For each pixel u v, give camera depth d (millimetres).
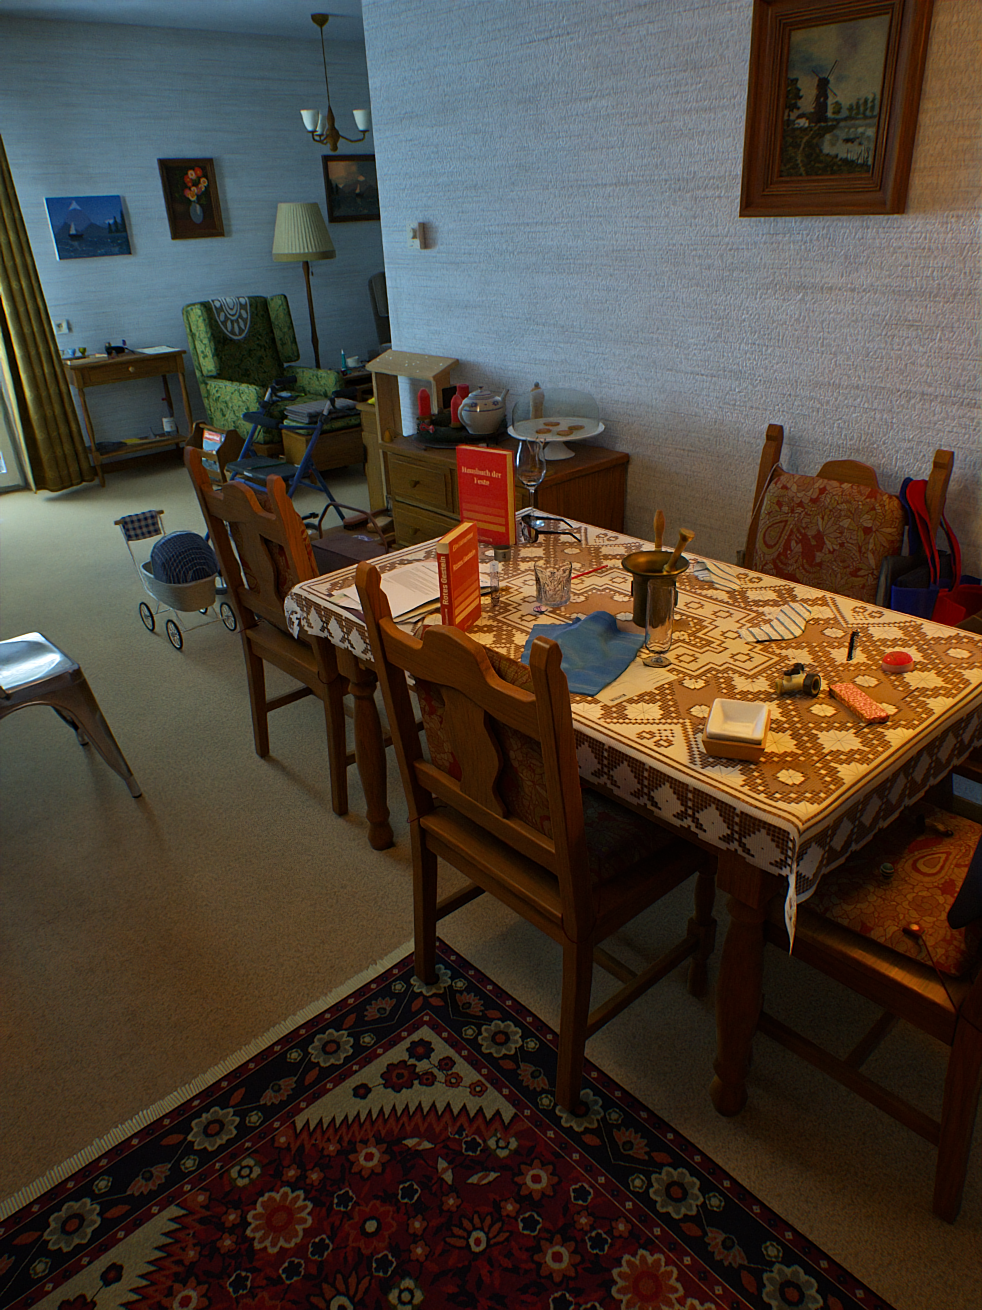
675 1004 1982
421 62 3060
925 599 2101
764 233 2374
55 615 4066
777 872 1352
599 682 1683
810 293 2336
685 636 1864
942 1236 1525
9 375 5400
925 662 1722
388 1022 1967
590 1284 1478
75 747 3049
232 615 3759
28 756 3011
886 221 2144
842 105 2115
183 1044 1944
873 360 2273
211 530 2590
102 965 2159
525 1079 1825
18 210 5180
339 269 6950
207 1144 1729
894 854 1651
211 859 2493
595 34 2546
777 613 1944
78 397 5990
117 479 6100
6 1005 2061
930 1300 1439
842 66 2088
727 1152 1674
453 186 3139
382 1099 1799
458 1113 1764
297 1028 1963
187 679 3455
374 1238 1558
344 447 5717
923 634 1827
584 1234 1549
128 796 2779
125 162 5753
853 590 2278
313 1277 1506
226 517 2485
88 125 5557
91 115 5551
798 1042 1670
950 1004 1397
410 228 3316
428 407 3164
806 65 2145
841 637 1831
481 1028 1942
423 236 3325
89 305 5866
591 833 1737
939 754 1594
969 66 1923
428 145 3162
